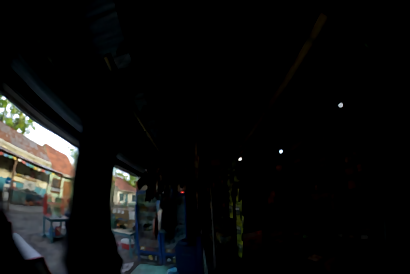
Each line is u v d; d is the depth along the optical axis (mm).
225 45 428
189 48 957
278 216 3423
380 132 938
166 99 1516
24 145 2793
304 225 2716
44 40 311
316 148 2077
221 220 1258
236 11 292
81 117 891
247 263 2199
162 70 1120
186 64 1124
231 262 1145
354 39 258
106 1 384
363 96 869
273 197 2453
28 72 254
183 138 2580
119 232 2506
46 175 4144
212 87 651
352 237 990
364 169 1236
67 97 667
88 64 767
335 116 1478
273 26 773
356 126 1523
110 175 55
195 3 593
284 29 785
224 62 508
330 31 414
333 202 2001
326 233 1702
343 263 569
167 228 1102
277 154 3324
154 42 753
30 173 2913
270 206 3541
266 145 1539
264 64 1194
